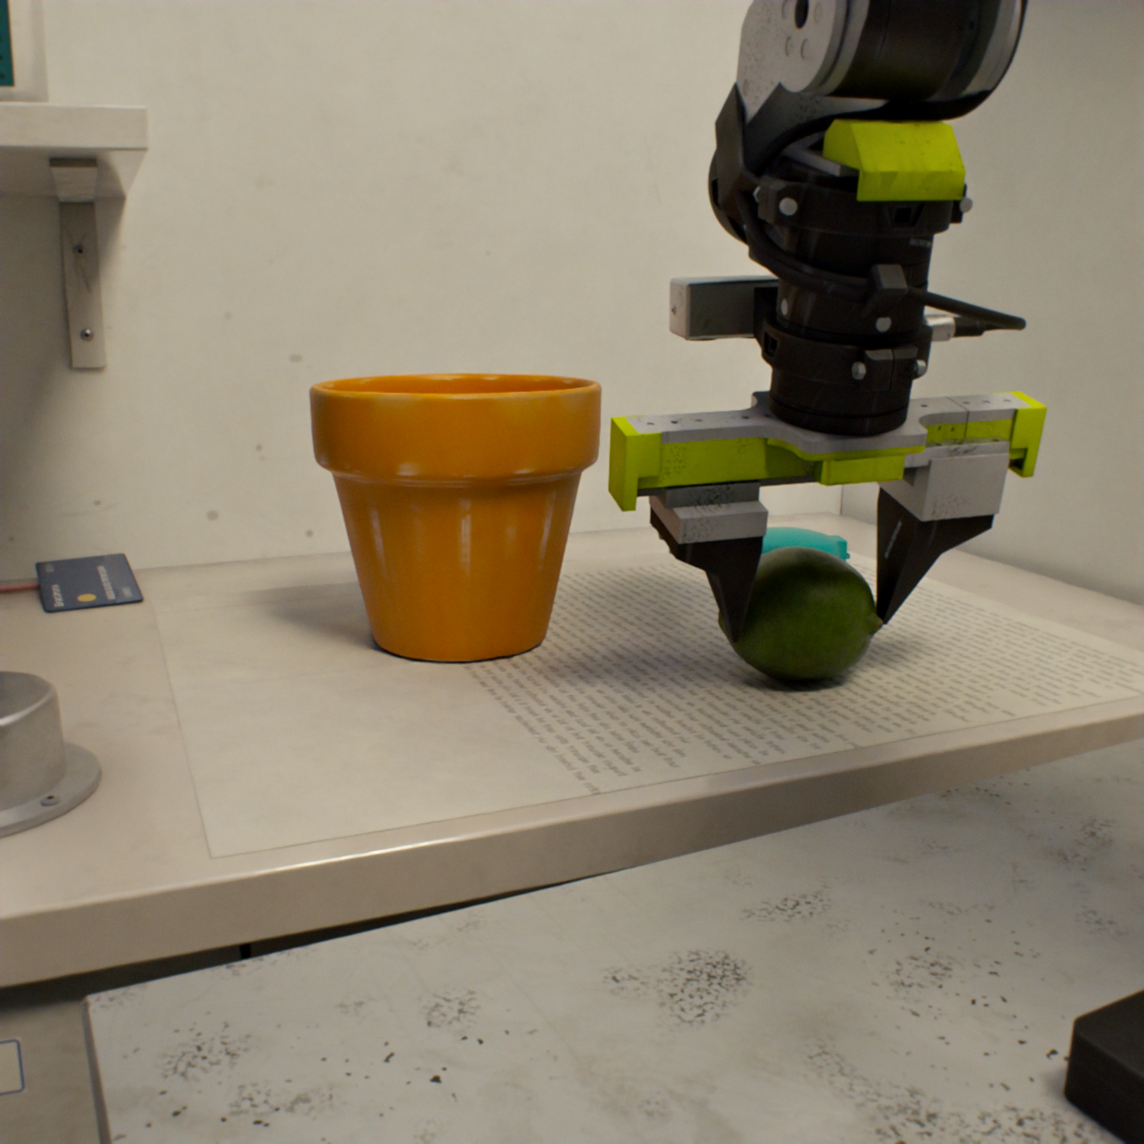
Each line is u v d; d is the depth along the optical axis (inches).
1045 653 22.75
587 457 21.86
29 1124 14.13
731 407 35.47
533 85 31.09
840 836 12.90
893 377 17.10
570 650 23.03
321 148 29.40
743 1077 8.90
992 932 10.91
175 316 28.95
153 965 14.31
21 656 22.62
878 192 15.86
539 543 21.88
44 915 13.36
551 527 22.01
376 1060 9.10
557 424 20.87
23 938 13.32
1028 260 29.17
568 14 31.02
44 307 27.76
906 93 16.21
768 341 18.26
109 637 23.89
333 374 30.75
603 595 27.15
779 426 18.22
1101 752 15.17
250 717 19.39
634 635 24.02
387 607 22.11
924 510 19.25
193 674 21.56
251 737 18.52
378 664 22.16
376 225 30.34
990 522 19.83
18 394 27.95
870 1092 8.71
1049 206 28.34
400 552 21.37
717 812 16.67
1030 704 19.94
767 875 12.04
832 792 17.40
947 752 18.11
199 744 18.22
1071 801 13.72
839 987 10.07
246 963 10.42
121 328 28.53
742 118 18.13
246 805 16.06
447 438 20.12
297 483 31.01
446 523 20.95
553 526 22.06
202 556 30.47
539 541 21.86
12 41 18.84
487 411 20.11
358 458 20.66
